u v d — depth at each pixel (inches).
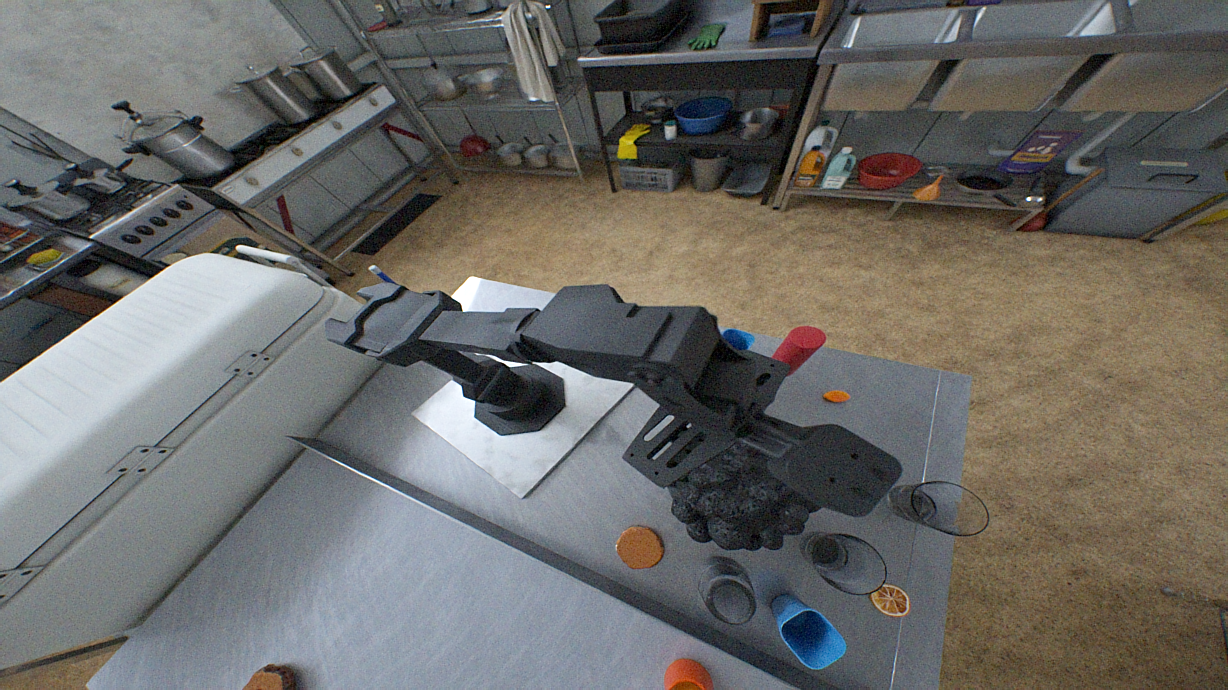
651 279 80.01
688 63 63.14
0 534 19.25
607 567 22.37
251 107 83.32
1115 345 56.04
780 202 82.64
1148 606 40.45
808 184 77.33
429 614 22.63
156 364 23.13
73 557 21.65
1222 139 59.17
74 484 20.82
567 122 102.74
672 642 19.90
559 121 103.33
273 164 75.89
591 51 69.69
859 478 6.62
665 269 80.93
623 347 6.21
